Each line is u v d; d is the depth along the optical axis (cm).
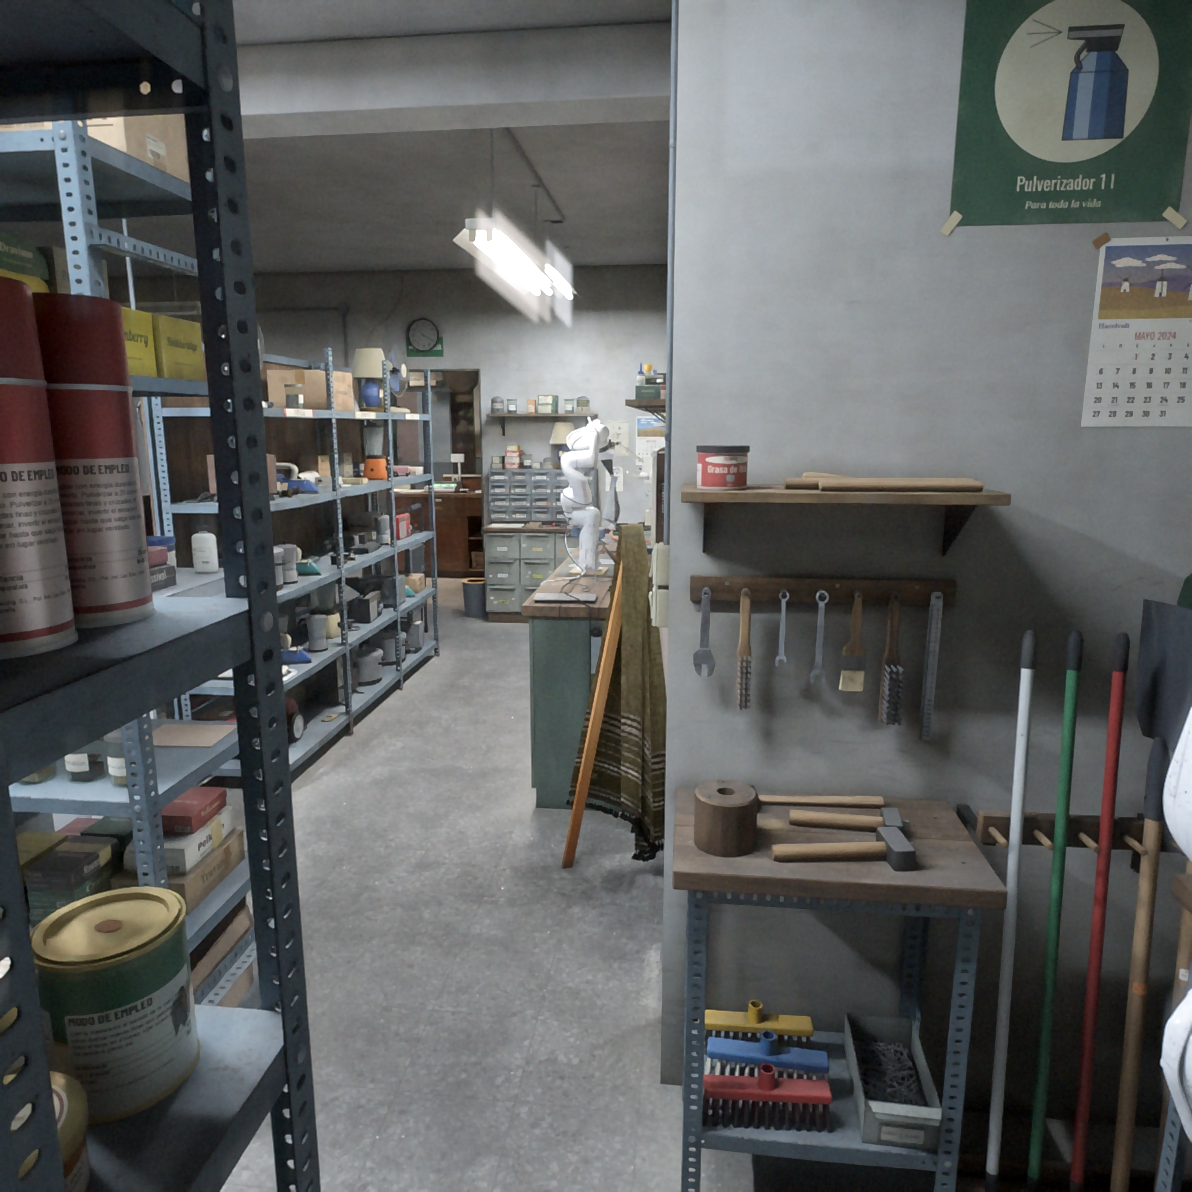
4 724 37.8
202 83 51.8
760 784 195.9
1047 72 161.5
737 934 203.8
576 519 421.1
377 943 272.6
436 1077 216.5
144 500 370.4
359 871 316.8
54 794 182.7
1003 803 190.0
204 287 58.3
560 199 489.9
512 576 704.6
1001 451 175.7
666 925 205.6
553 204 494.5
